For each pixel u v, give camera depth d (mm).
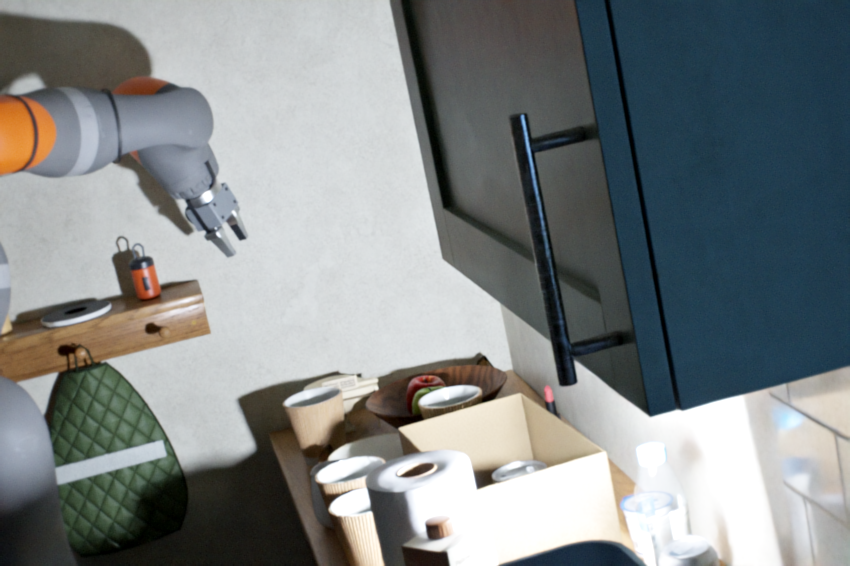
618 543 1504
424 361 2878
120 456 2729
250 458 2845
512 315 2799
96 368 2707
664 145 894
